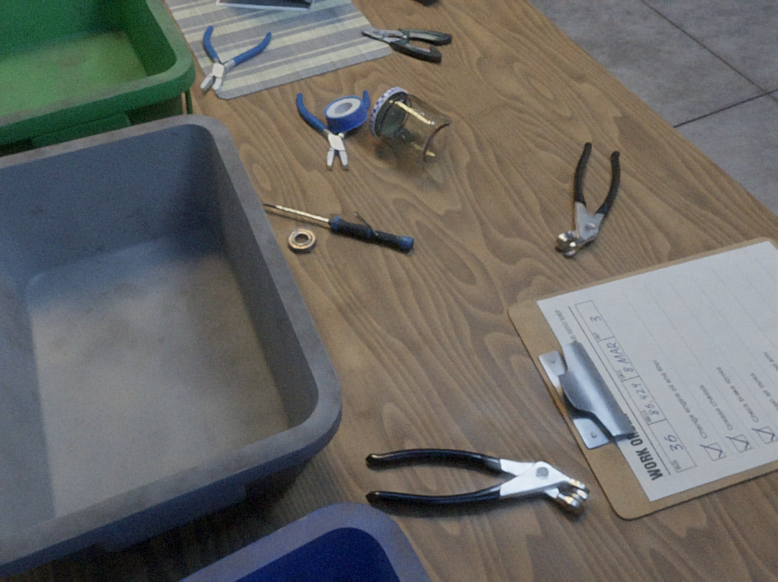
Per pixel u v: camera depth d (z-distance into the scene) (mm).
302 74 916
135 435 588
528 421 606
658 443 590
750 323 669
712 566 532
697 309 679
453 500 546
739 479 572
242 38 966
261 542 412
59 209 658
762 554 538
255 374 626
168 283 690
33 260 682
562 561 533
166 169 675
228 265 705
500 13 1016
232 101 881
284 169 803
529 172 805
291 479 561
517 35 981
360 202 771
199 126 651
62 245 685
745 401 616
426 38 963
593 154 826
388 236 723
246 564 404
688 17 2518
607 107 882
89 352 639
